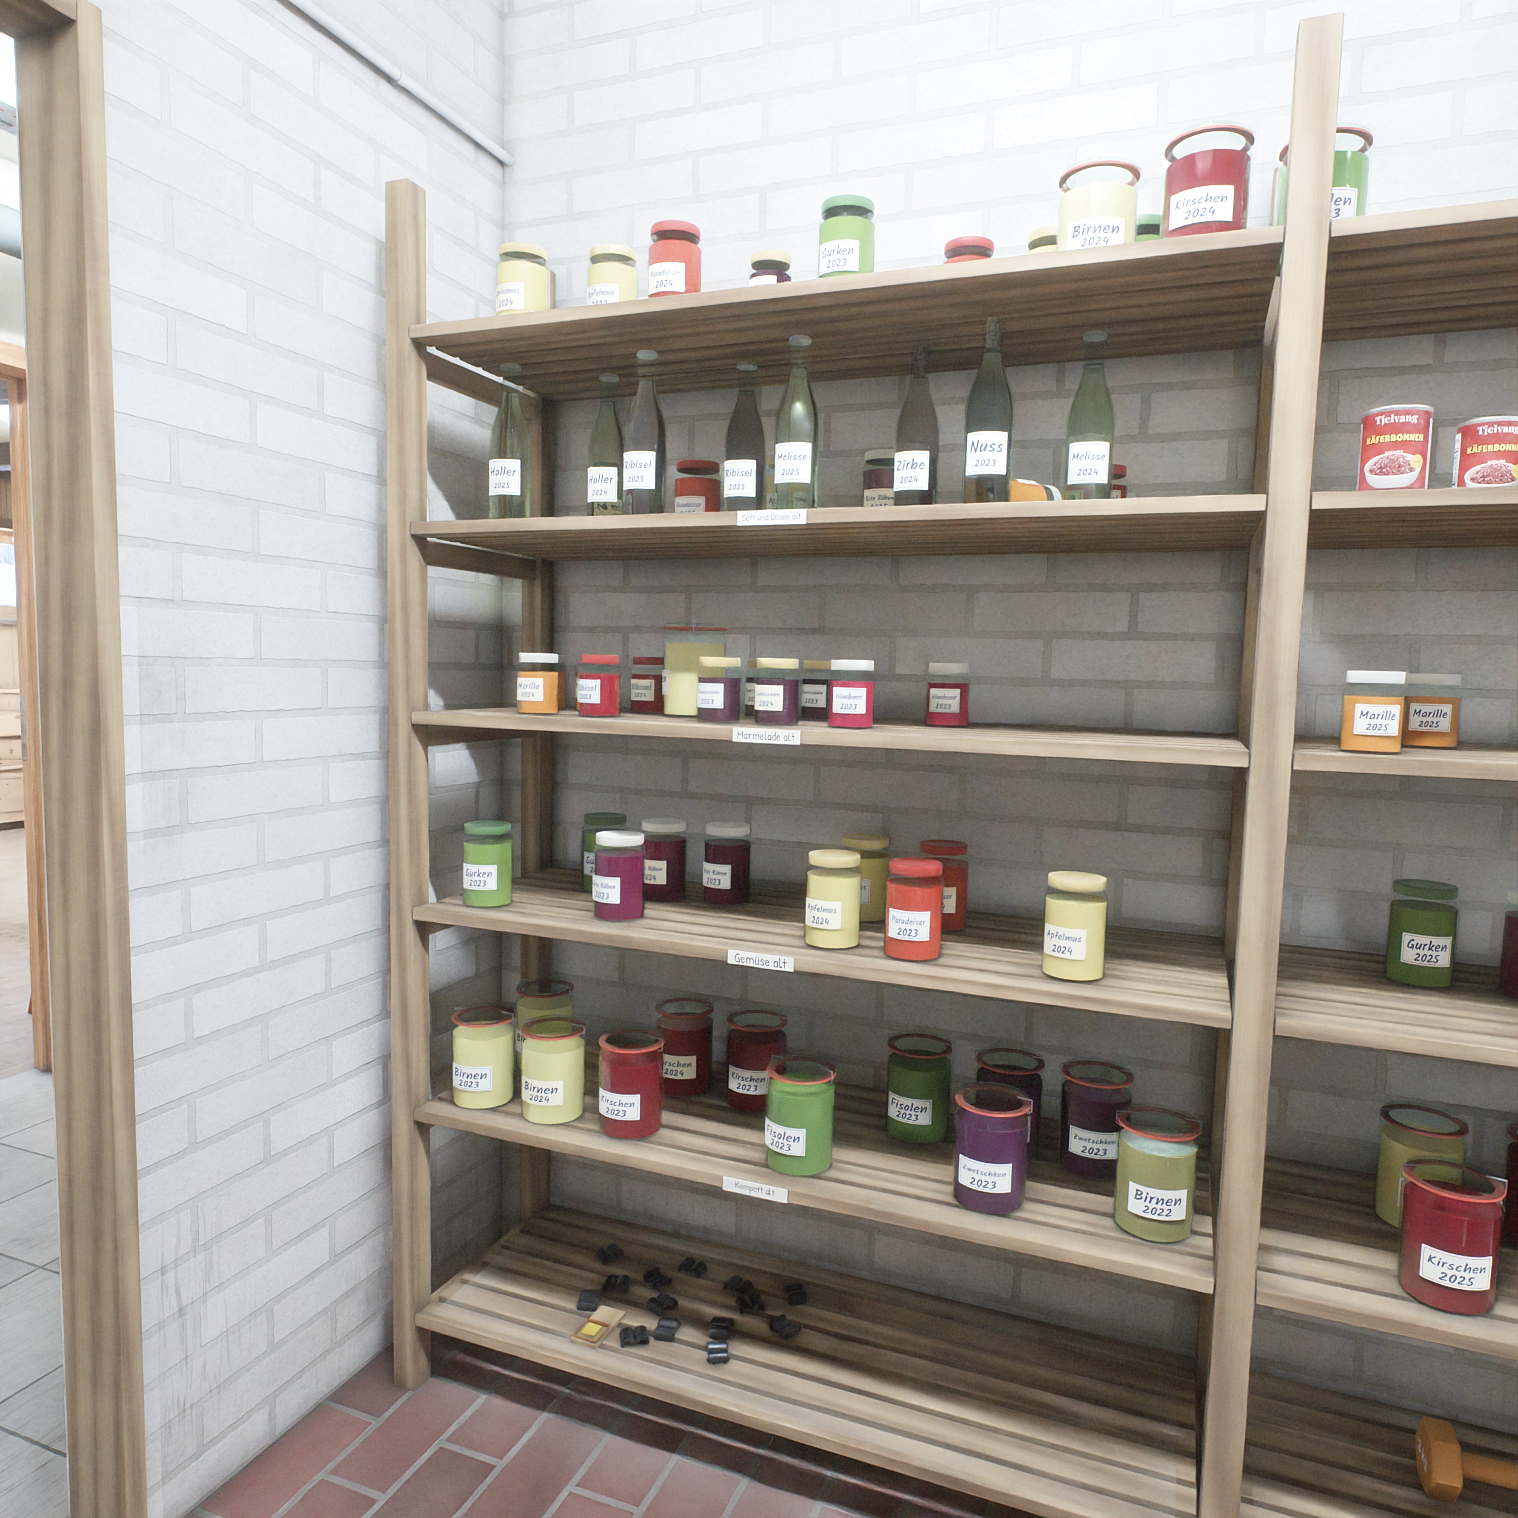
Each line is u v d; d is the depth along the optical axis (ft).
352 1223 6.000
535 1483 5.313
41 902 10.214
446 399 6.349
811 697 5.637
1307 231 3.938
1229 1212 4.299
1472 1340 4.016
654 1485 5.319
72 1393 4.788
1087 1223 4.766
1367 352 5.088
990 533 4.910
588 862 6.158
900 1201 4.922
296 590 5.369
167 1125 4.847
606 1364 5.528
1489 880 5.069
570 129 6.536
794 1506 5.208
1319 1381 5.514
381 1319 6.272
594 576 6.711
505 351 5.614
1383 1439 5.121
